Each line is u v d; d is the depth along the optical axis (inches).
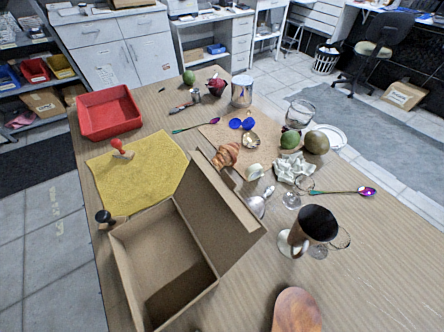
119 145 21.01
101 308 41.41
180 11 74.86
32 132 76.59
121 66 74.00
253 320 13.57
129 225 15.85
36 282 44.33
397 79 92.43
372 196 20.00
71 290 43.41
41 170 64.52
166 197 19.64
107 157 22.99
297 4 114.65
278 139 25.10
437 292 14.72
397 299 14.42
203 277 15.11
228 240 12.28
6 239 50.35
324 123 81.77
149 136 25.37
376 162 68.23
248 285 14.90
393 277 15.33
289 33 130.75
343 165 22.61
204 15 81.48
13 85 62.34
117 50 69.73
